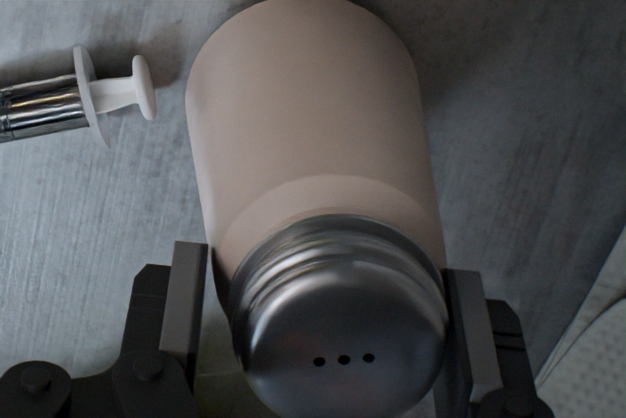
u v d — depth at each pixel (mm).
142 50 335
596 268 357
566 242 354
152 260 362
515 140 342
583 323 358
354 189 254
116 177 351
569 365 362
